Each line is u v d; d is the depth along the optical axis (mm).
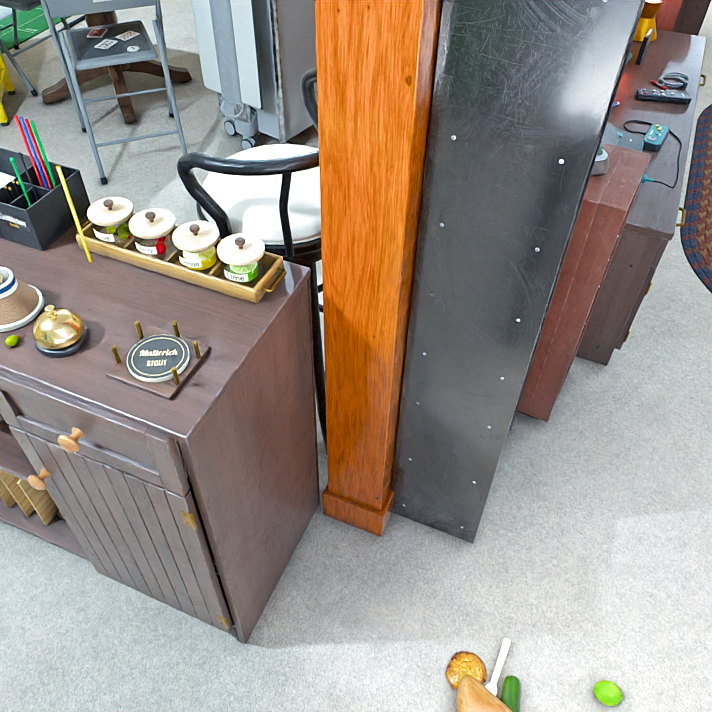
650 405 2127
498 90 933
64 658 1582
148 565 1424
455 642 1620
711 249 2664
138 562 1438
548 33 857
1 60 3331
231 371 1059
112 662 1577
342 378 1410
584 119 913
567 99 904
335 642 1616
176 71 3513
